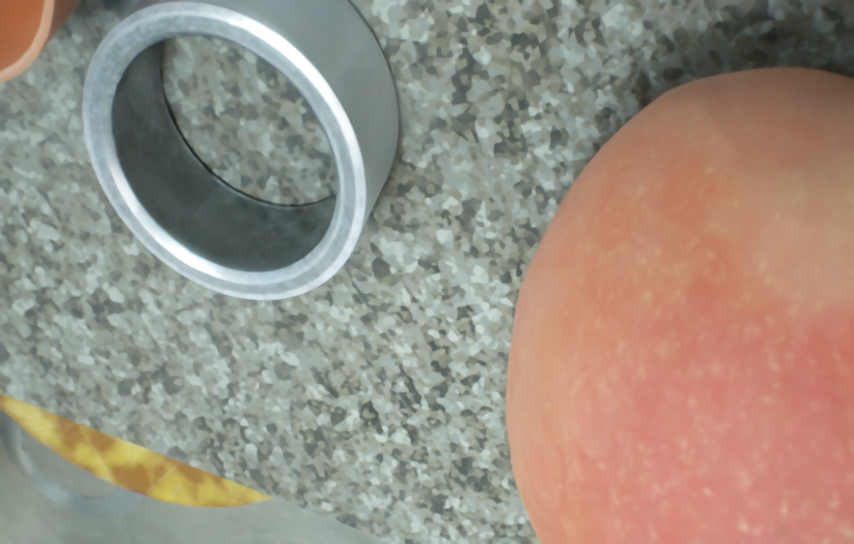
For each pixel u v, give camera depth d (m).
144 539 0.587
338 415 0.236
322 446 0.243
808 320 0.120
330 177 0.203
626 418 0.130
